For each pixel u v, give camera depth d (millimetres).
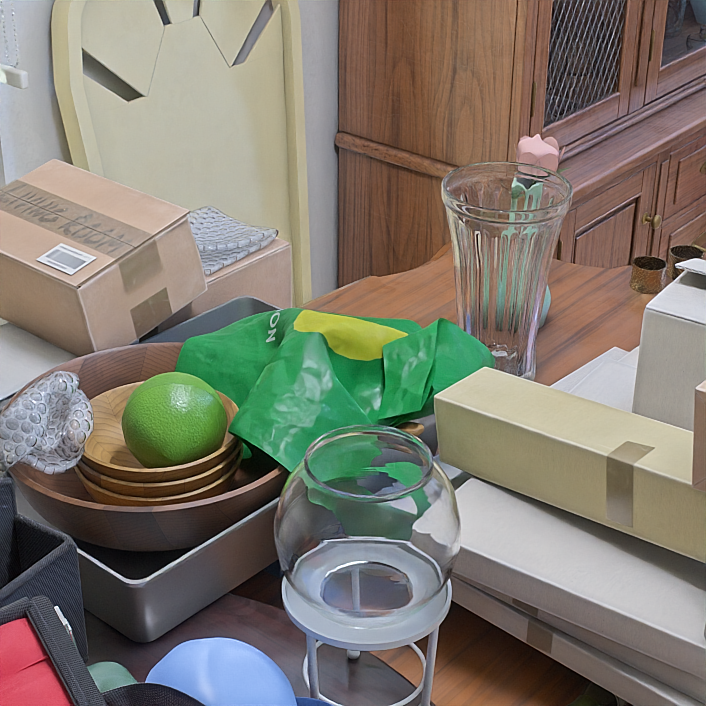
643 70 2474
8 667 886
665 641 1049
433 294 1786
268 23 2202
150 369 1361
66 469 1290
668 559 1119
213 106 2149
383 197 2462
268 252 1540
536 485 1167
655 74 2529
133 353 1355
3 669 884
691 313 1192
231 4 2129
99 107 1978
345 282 2601
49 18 1918
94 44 1946
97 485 1216
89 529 1154
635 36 2428
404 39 2303
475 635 1224
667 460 1088
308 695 1080
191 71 2097
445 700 1154
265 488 1170
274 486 1183
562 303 1768
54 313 1358
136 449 1217
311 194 2489
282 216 2328
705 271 1230
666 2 2473
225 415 1241
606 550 1129
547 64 2225
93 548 1236
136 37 2001
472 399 1203
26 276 1354
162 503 1200
